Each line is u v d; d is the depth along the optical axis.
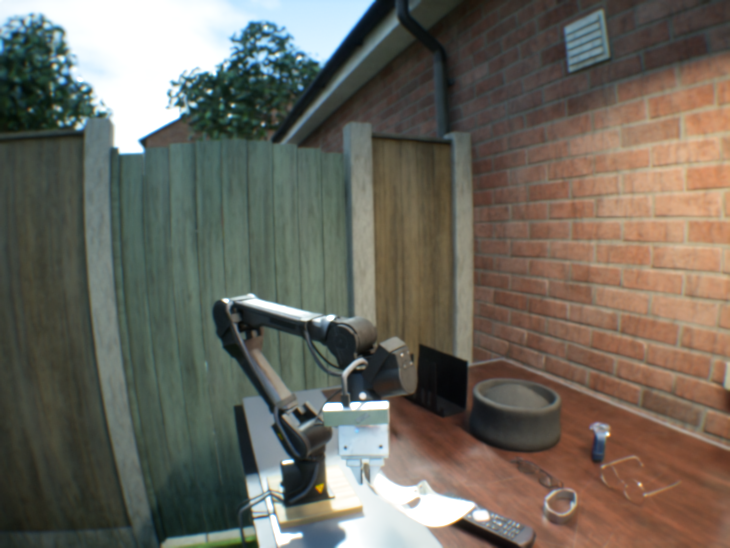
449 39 2.010
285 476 0.730
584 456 0.855
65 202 1.353
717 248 0.907
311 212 1.725
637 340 1.164
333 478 0.820
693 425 0.968
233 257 1.623
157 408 1.550
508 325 1.771
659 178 1.059
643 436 0.901
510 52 1.604
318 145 4.459
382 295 1.857
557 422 0.933
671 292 1.047
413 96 2.425
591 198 1.313
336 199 1.759
